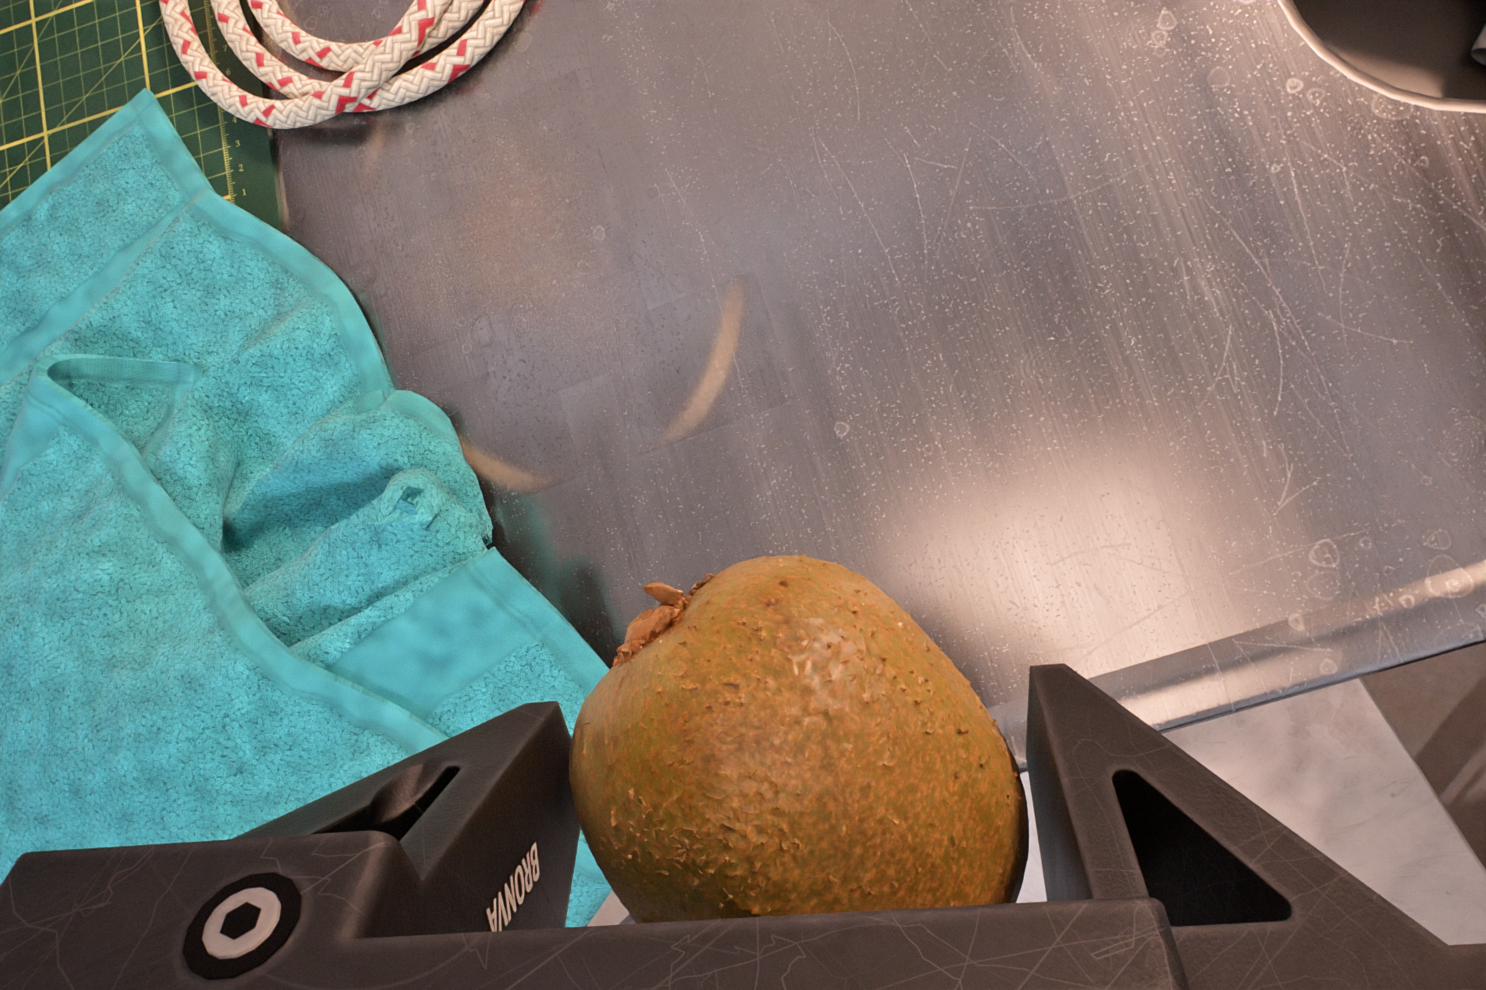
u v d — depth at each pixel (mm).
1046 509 332
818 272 354
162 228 404
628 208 371
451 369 380
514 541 369
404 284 387
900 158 352
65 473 376
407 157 392
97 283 407
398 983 70
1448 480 308
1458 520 307
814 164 358
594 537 363
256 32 409
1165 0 338
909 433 343
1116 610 325
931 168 349
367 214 393
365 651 327
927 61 353
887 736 107
